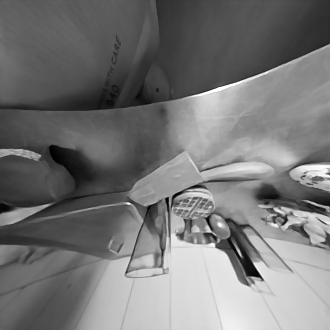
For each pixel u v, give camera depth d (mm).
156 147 185
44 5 130
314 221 229
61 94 179
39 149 190
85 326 405
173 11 705
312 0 748
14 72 143
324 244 230
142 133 167
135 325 377
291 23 772
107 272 478
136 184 223
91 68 182
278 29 774
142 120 154
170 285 409
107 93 236
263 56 821
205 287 396
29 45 136
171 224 443
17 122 165
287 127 168
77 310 434
